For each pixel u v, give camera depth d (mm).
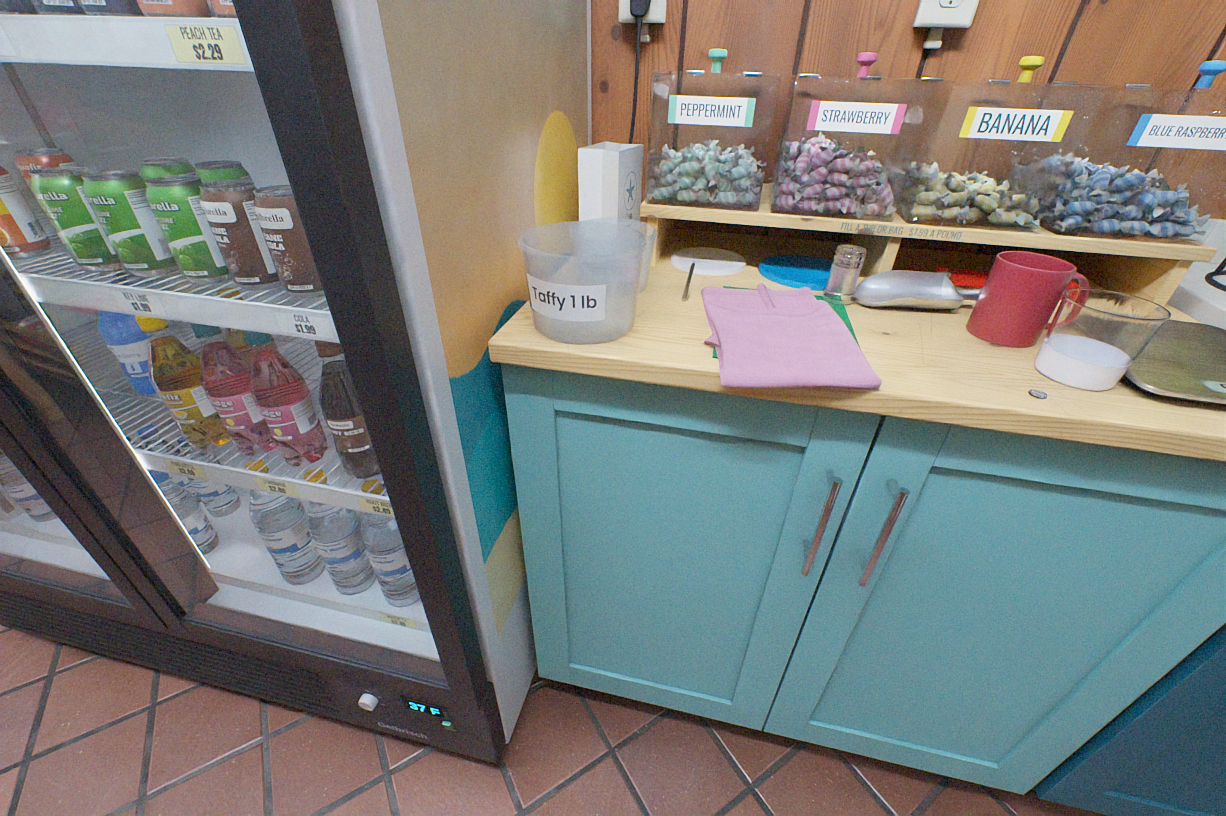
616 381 635
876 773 1036
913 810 987
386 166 427
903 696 862
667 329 654
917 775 1035
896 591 734
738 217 777
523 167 693
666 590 848
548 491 769
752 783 1017
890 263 774
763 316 664
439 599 676
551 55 733
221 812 955
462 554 697
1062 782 882
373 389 493
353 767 1021
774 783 1017
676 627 897
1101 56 792
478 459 685
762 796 998
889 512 604
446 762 1032
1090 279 856
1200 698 707
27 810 950
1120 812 893
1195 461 530
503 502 798
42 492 758
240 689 1064
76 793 974
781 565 746
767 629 832
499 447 750
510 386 676
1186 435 494
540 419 695
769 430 624
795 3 837
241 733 1067
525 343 611
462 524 668
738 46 885
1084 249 701
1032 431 525
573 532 820
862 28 836
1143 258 753
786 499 687
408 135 447
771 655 868
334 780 1002
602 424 686
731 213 776
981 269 893
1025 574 667
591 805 979
